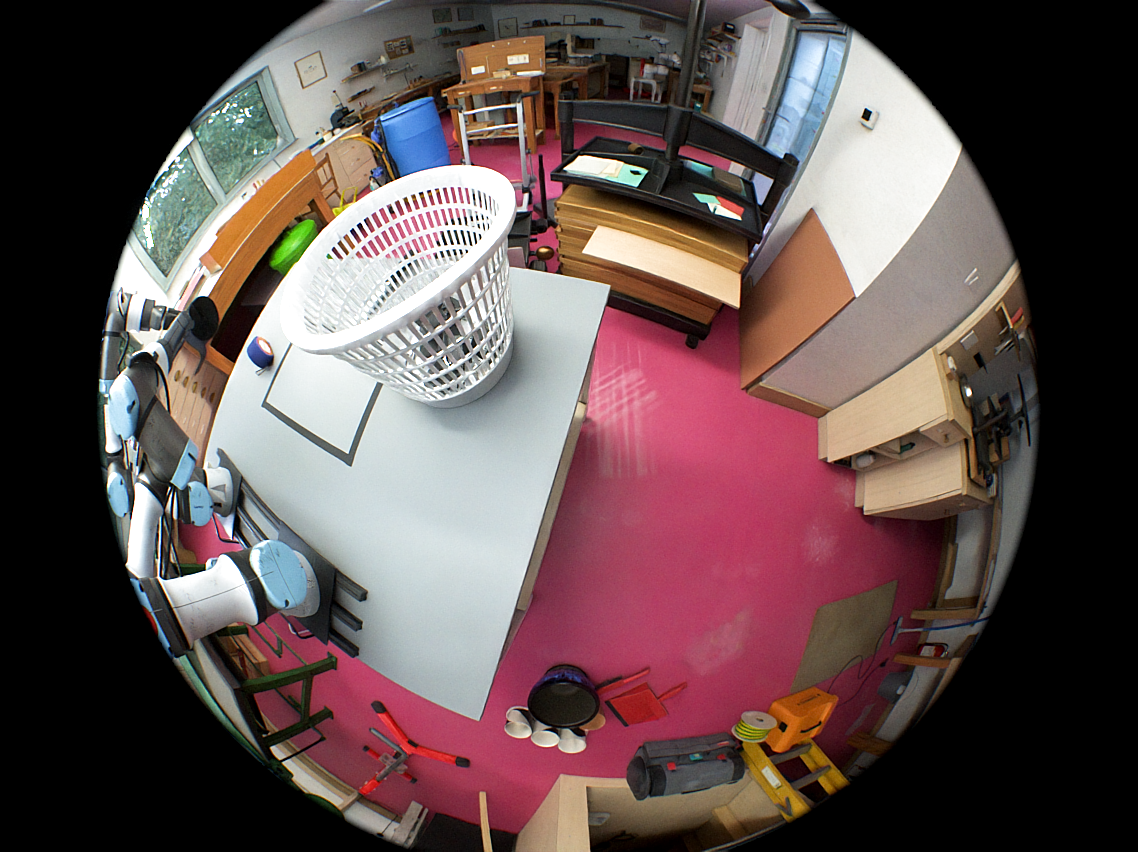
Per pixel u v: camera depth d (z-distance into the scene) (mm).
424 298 199
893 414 685
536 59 1354
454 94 1542
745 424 1245
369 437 439
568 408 455
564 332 504
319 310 276
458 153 2342
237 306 1733
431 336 254
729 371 1342
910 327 502
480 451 432
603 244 999
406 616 336
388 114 1134
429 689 287
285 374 490
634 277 1239
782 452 1192
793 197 905
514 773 598
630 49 2994
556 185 1936
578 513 1126
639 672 827
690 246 962
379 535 382
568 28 2597
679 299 1239
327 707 609
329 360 497
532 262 1262
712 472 1172
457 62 2753
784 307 1000
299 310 232
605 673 874
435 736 677
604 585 1022
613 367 1348
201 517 201
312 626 283
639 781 444
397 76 1982
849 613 823
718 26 1141
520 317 516
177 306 574
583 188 1042
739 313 1459
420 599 349
